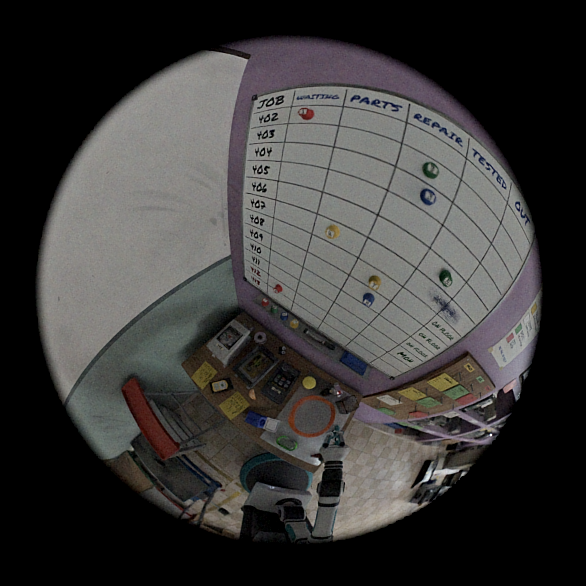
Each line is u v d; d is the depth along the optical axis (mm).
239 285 779
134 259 277
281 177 297
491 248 74
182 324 592
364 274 317
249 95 152
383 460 615
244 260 590
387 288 295
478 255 108
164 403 628
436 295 215
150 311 404
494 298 89
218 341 632
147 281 352
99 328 190
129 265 267
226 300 818
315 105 133
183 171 266
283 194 325
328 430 488
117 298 254
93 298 160
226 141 294
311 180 265
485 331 125
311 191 281
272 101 152
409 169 137
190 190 329
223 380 576
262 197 365
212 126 215
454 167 68
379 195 204
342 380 684
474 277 129
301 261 415
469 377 163
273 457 629
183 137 182
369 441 847
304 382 639
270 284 568
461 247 135
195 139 215
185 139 192
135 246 264
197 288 587
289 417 528
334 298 413
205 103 126
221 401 525
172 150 189
